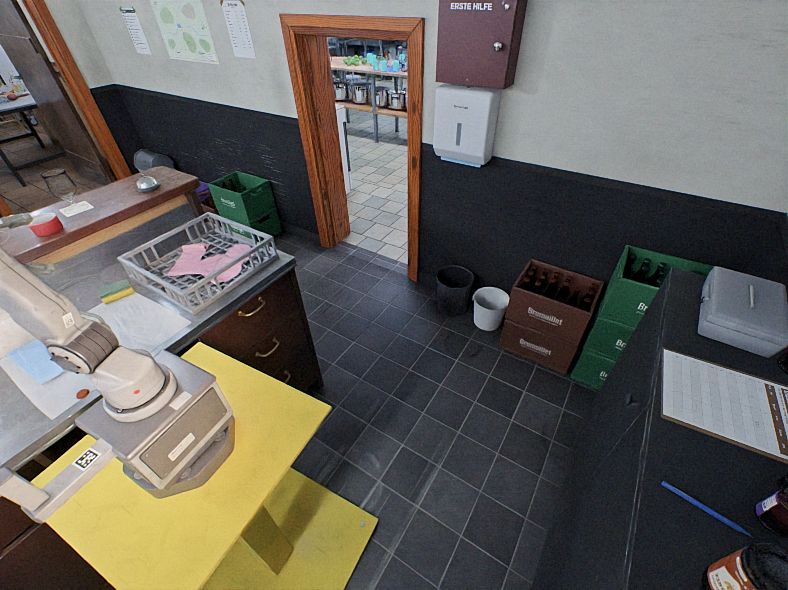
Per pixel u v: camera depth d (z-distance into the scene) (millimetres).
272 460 854
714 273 1066
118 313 1272
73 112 3524
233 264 1321
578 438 1713
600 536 828
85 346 630
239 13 2299
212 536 741
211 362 1075
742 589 446
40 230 1267
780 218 1456
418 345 2314
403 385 2094
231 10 2319
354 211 3624
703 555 624
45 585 1111
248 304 1406
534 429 1877
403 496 1653
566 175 1797
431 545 1508
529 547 1495
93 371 666
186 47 2724
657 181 1614
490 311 2255
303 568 1448
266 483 816
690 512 674
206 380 766
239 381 1022
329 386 2100
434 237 2475
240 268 1426
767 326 900
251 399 978
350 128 5548
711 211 1569
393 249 3115
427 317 2499
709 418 807
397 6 1782
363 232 3330
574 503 1235
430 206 2348
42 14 2971
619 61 1455
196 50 2686
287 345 1695
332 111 2620
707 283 1079
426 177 2242
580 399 1999
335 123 2686
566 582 949
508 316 2097
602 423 1309
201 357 1090
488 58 1582
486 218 2178
